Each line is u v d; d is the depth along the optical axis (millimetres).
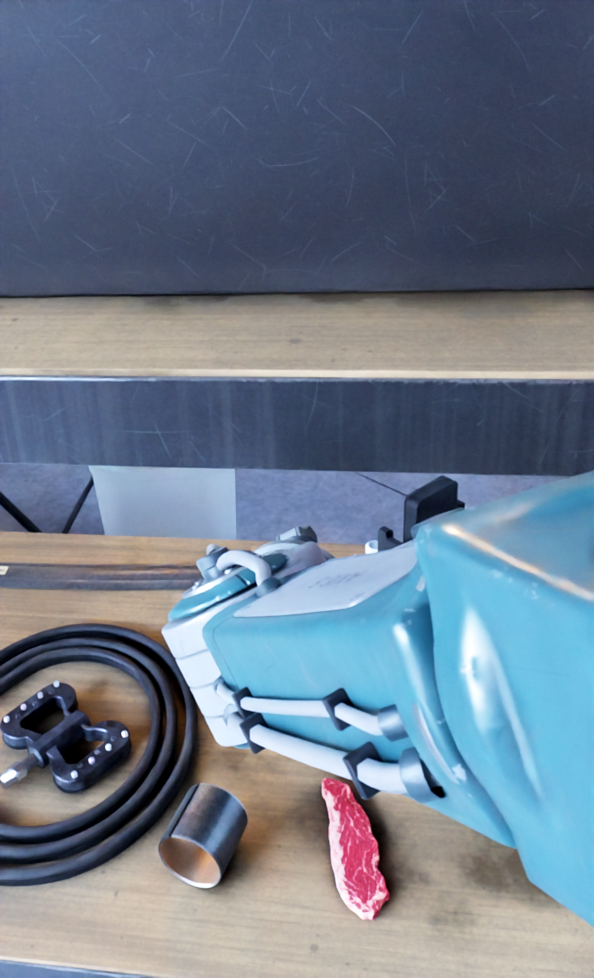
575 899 187
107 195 587
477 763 197
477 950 806
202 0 510
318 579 354
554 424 514
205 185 575
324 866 883
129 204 588
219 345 559
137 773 969
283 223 583
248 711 361
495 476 2656
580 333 539
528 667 183
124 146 566
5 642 1174
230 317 593
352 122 540
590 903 183
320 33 513
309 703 289
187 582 1238
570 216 558
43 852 900
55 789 979
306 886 867
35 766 1006
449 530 205
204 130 554
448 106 528
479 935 817
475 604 193
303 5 505
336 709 263
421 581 222
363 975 795
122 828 934
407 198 564
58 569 1278
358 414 529
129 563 1291
